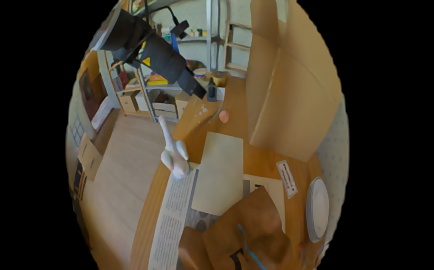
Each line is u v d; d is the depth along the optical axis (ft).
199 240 0.596
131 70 4.502
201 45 3.316
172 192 0.811
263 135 0.930
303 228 0.553
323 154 0.857
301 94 0.521
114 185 3.239
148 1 1.300
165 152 0.810
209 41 2.172
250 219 0.690
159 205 0.749
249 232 0.632
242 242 0.508
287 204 0.719
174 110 4.328
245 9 1.940
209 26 1.890
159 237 0.619
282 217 0.667
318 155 1.000
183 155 0.741
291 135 0.798
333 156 0.567
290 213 0.670
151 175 3.643
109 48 0.188
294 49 0.344
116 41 0.196
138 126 5.064
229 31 2.590
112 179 3.364
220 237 0.567
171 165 0.683
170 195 0.798
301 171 0.875
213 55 3.500
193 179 0.876
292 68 0.448
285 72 0.496
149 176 3.616
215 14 2.264
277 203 0.738
